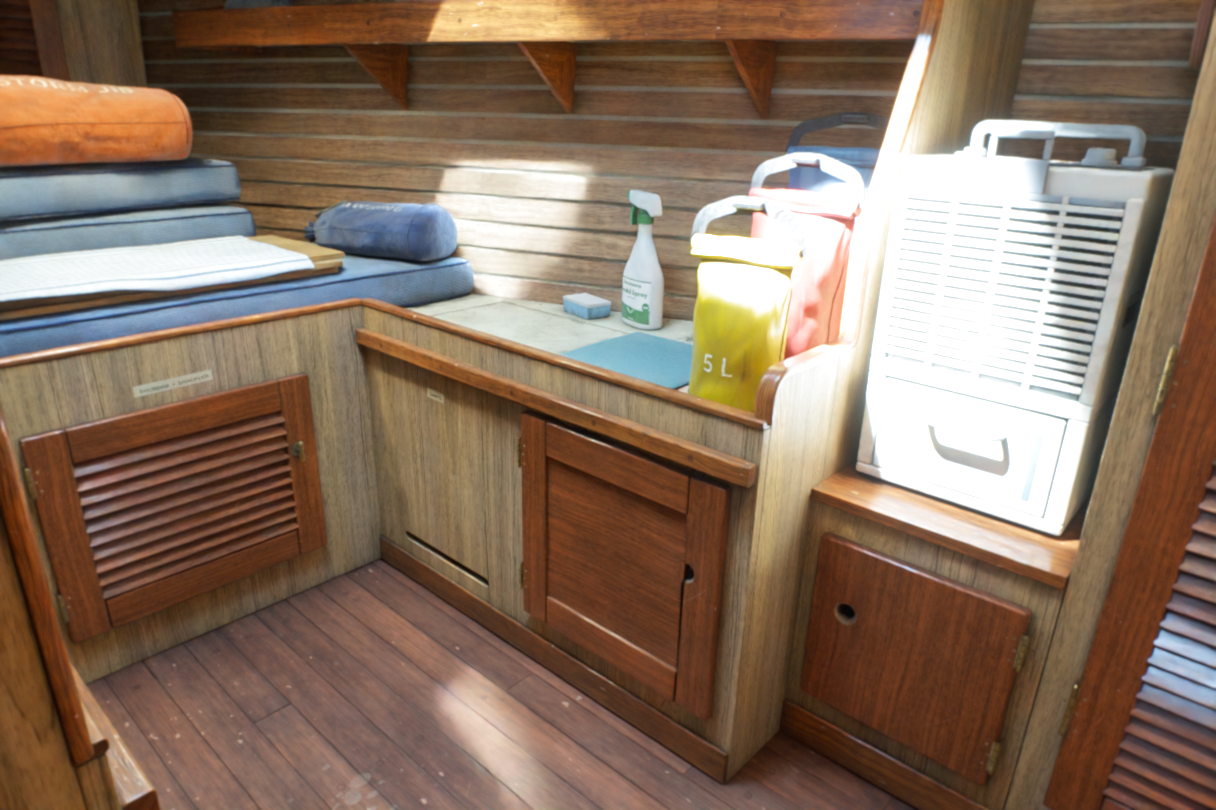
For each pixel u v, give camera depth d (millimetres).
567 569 1338
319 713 1337
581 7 1452
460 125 1831
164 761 1226
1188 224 787
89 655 1373
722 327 1087
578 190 1754
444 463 1537
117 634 1401
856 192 1145
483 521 1495
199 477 1432
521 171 1806
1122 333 984
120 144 1572
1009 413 1025
